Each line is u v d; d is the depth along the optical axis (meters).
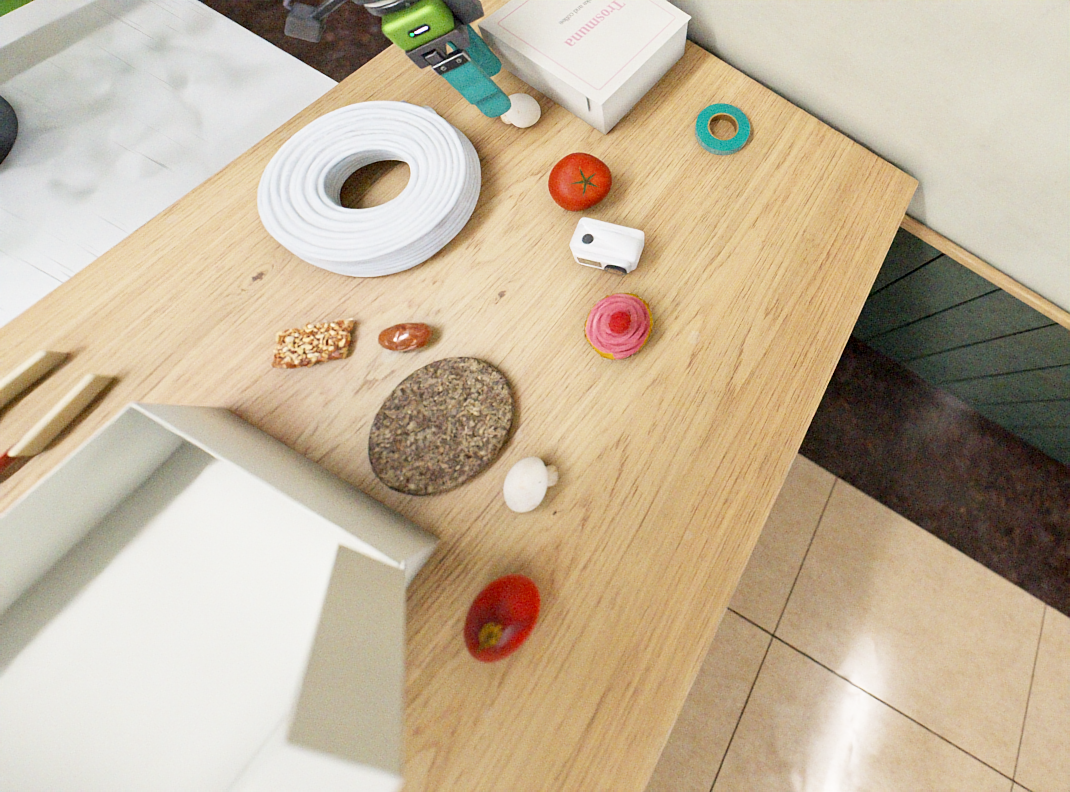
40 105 0.612
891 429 1.478
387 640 0.292
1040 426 1.348
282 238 0.494
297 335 0.496
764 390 0.598
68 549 0.407
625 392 0.560
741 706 1.139
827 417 1.446
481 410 0.509
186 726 0.386
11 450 0.411
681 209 0.665
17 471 0.421
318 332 0.502
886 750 1.172
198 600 0.414
